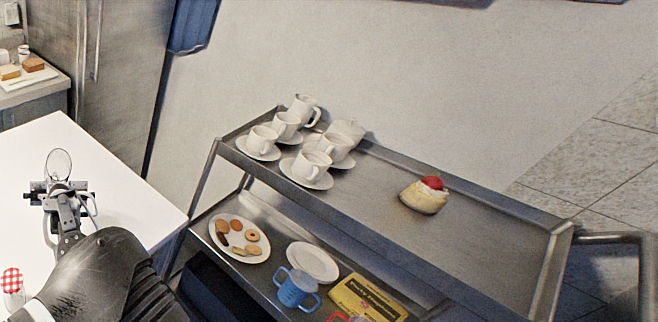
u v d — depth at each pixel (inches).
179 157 65.51
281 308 36.52
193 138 60.49
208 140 57.32
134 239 7.06
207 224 47.14
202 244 43.45
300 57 40.10
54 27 52.43
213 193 59.85
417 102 31.77
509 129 27.19
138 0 46.79
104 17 44.77
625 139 22.74
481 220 26.88
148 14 49.44
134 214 31.25
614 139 23.11
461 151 30.04
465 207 28.12
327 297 37.34
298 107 37.56
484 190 28.26
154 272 6.86
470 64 28.09
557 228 25.19
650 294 18.25
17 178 36.60
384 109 34.20
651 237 21.28
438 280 22.26
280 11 40.68
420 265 22.92
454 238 25.52
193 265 55.53
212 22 49.89
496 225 26.39
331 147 31.88
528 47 25.24
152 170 75.23
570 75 23.97
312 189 30.81
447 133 30.52
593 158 24.06
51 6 51.25
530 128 26.22
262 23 43.10
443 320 34.73
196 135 59.58
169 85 62.26
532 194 27.05
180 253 69.41
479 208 27.96
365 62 34.52
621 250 24.09
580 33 23.15
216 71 51.75
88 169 37.40
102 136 58.73
